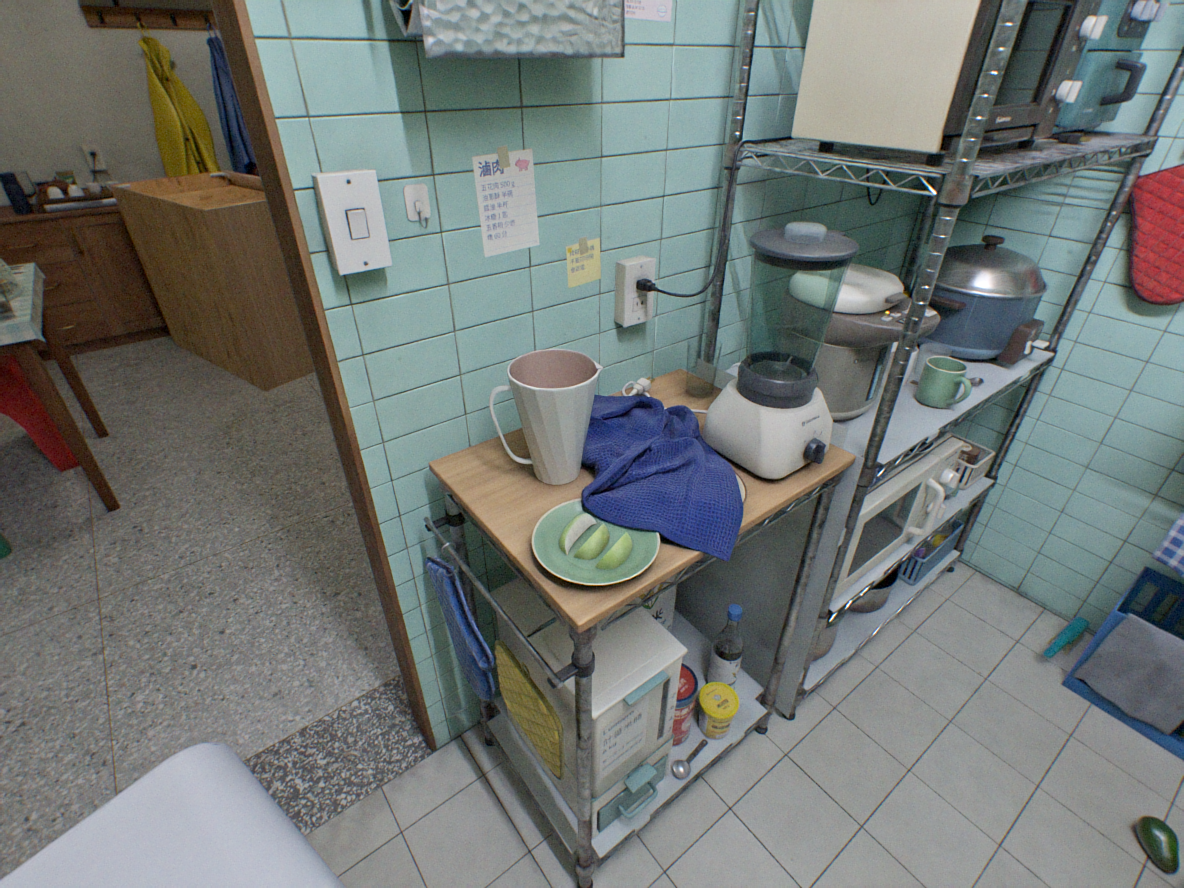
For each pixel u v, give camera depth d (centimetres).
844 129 95.5
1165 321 140.1
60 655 168.5
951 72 81.5
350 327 87.1
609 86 95.7
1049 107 100.4
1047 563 179.3
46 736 148.5
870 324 105.6
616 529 86.6
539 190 96.2
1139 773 141.9
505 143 89.3
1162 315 140.2
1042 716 154.3
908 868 125.1
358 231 78.4
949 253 143.2
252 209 268.2
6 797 136.3
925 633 176.2
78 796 136.6
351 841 128.9
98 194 311.3
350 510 222.6
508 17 71.2
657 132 105.5
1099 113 121.9
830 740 148.5
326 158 75.8
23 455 252.1
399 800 136.1
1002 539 187.7
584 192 101.6
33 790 137.6
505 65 84.3
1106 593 169.3
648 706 106.2
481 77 83.0
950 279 139.1
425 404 100.7
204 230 260.6
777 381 92.2
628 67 96.3
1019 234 157.3
